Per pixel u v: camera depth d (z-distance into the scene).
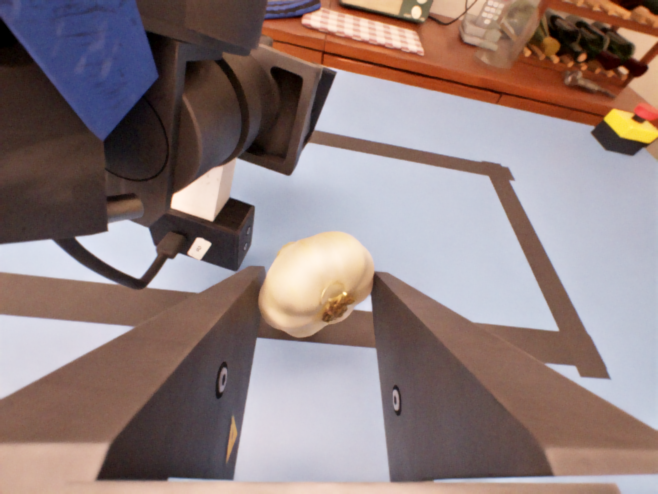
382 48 0.733
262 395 0.225
